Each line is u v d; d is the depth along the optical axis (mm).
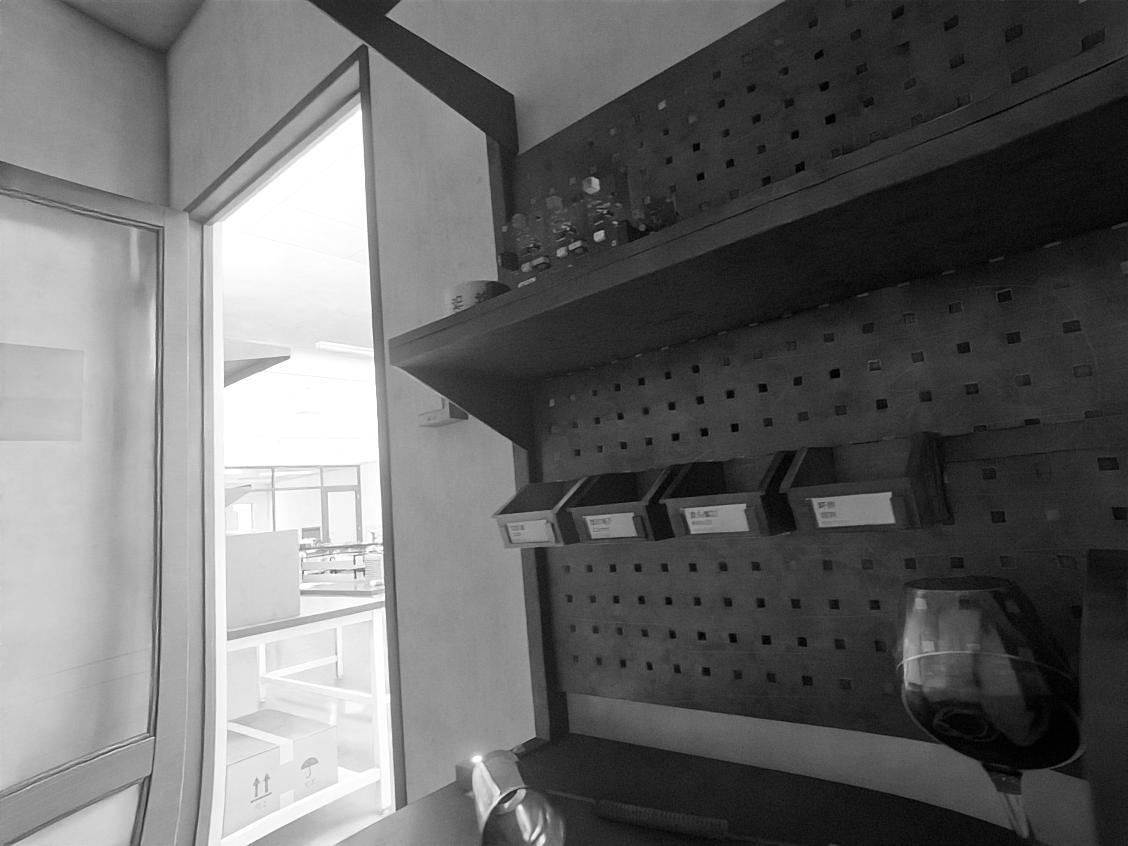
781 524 570
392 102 1253
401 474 1158
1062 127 357
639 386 796
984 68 583
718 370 729
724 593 707
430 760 1056
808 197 436
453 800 686
